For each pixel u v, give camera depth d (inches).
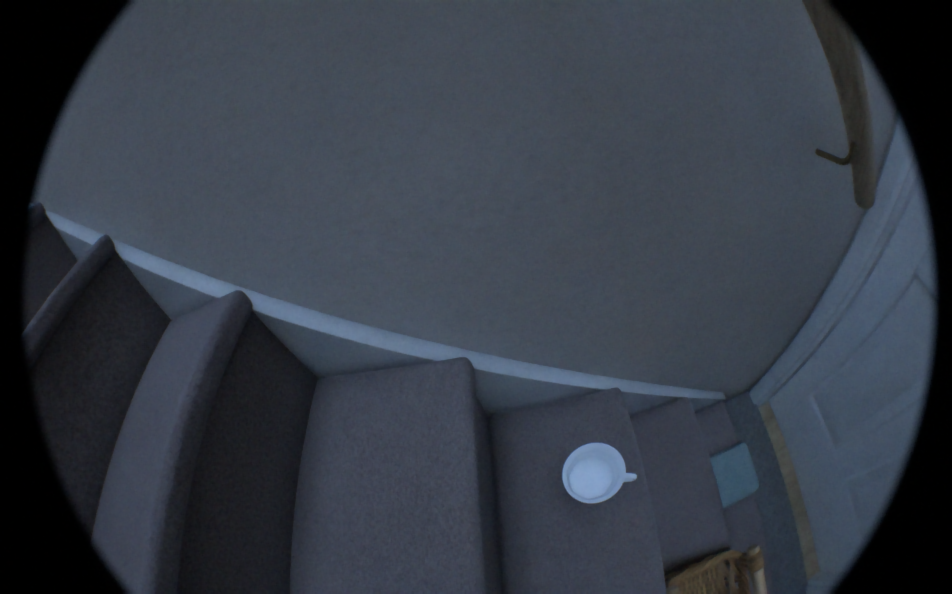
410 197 10.32
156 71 4.02
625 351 18.39
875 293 9.72
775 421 26.65
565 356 18.09
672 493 17.61
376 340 14.48
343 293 13.35
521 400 19.21
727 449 22.16
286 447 11.79
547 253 12.47
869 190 5.19
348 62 6.59
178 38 3.61
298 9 4.80
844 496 9.41
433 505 9.93
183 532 4.26
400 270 12.65
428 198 10.41
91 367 5.32
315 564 8.14
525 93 7.87
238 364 10.34
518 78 7.51
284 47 5.64
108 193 6.33
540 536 13.43
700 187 10.07
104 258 6.61
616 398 18.35
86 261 5.30
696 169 9.48
